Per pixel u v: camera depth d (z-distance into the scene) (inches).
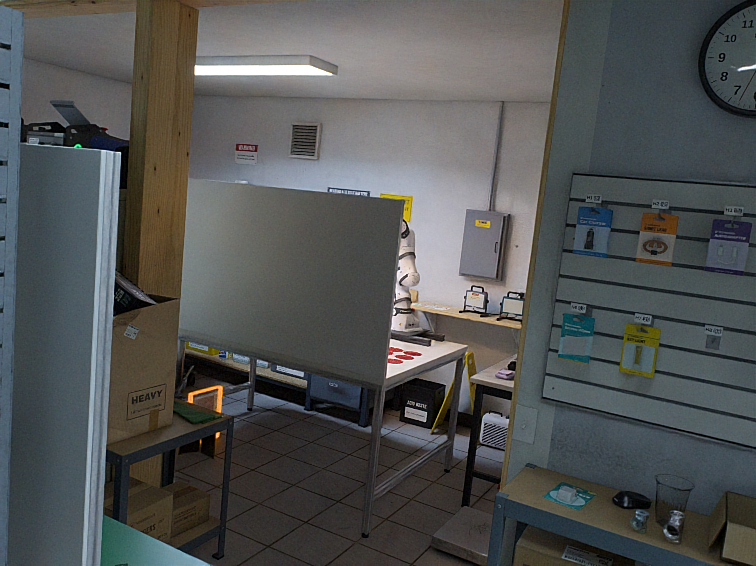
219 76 196.00
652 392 74.31
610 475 77.84
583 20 76.12
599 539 67.05
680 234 71.89
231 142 239.80
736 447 71.15
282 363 137.53
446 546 125.99
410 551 126.90
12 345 28.09
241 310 140.87
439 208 201.27
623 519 69.68
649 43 72.86
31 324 30.86
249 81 199.79
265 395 211.56
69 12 126.20
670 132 72.39
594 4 75.42
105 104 224.76
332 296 129.41
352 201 125.83
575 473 79.85
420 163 203.44
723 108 68.55
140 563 64.13
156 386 104.67
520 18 105.11
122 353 97.92
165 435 103.98
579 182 76.79
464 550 124.15
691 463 73.45
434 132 200.51
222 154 242.25
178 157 115.33
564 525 68.72
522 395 82.49
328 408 205.15
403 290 163.86
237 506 137.57
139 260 111.17
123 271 113.18
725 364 70.54
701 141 70.96
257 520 132.73
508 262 191.68
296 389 203.27
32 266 30.55
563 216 78.63
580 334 74.31
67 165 28.89
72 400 29.75
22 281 30.99
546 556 71.18
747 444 69.99
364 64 155.42
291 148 225.23
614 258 75.79
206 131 245.35
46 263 30.03
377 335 125.04
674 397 73.22
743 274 69.53
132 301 98.08
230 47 151.50
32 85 201.83
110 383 96.88
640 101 73.68
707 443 72.52
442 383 204.45
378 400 126.96
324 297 130.34
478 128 193.59
